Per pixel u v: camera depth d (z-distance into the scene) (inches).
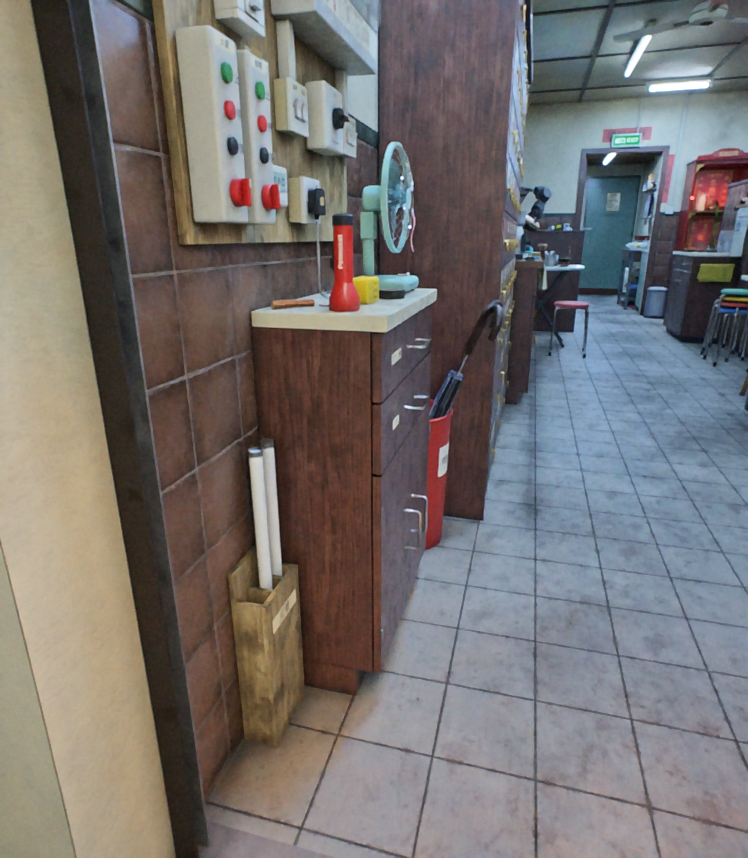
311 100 44.36
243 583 42.03
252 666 42.59
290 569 45.11
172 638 32.23
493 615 60.31
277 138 40.91
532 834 38.20
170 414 32.32
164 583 31.03
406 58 64.65
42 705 24.94
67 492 25.30
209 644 38.78
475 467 78.26
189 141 30.13
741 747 44.78
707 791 41.25
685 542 74.65
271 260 43.26
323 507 44.13
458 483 79.68
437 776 42.25
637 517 81.34
